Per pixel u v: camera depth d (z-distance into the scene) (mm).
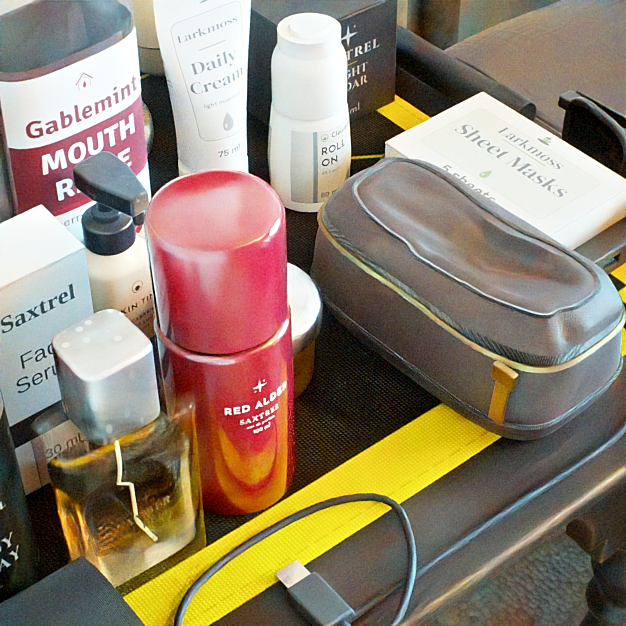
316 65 700
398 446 632
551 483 613
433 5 952
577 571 1329
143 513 545
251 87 814
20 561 543
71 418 521
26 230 560
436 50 831
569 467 619
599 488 615
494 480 619
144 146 677
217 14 661
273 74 715
